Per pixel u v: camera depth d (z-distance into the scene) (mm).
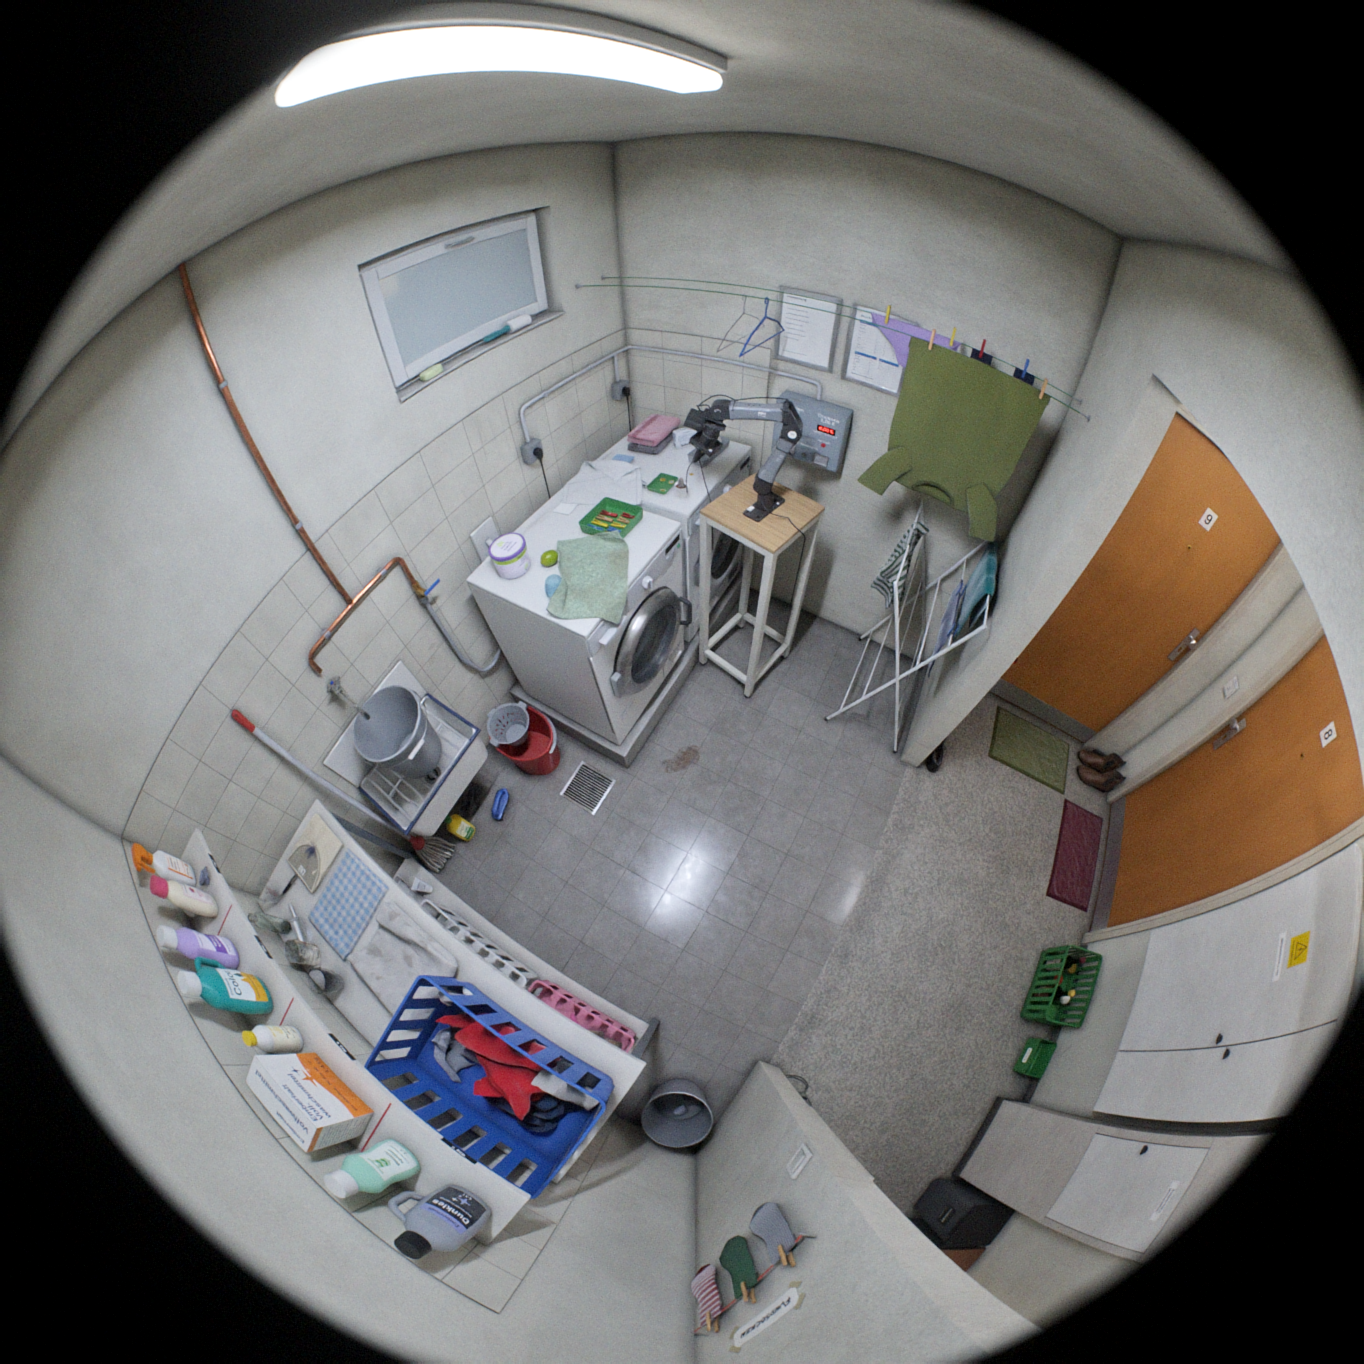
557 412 1760
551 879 2030
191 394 478
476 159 670
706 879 2037
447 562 1632
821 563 2459
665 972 1817
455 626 1824
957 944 1801
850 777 2272
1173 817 1423
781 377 1716
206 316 384
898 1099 1419
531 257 1191
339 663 1330
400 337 1001
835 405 1693
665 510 1813
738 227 1202
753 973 1808
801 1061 1577
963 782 2229
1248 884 708
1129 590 1483
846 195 925
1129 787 1897
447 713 1795
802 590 2149
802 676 2574
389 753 1582
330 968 1027
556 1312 220
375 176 482
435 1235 270
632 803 2225
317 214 445
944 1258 194
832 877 2022
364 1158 370
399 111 188
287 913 1100
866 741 2370
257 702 1043
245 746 1029
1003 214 698
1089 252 611
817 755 2338
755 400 1865
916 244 975
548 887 2009
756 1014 1708
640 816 2192
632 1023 1567
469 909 1792
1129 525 1290
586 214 1182
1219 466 798
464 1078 903
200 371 466
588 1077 887
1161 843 1443
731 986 1780
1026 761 2258
